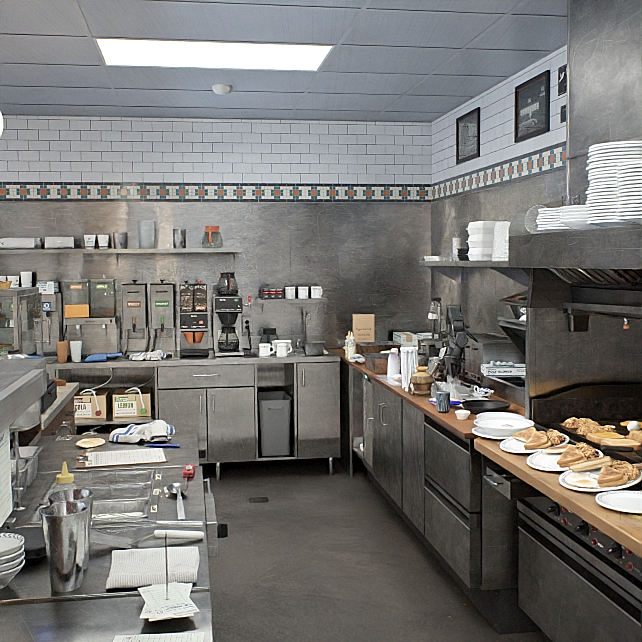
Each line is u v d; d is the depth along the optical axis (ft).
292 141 21.975
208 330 21.944
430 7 12.293
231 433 19.862
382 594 13.155
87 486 8.460
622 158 8.516
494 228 15.736
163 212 21.577
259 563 14.552
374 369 17.346
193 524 7.359
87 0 11.825
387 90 18.274
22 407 4.562
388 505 17.928
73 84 17.389
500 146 17.576
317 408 20.147
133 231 21.490
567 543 9.884
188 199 21.653
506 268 15.979
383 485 16.699
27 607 5.736
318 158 22.109
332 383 20.166
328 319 22.420
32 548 6.579
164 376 19.535
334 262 22.349
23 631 5.362
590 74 10.575
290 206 22.073
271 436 20.241
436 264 18.782
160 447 10.656
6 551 5.956
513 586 11.682
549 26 13.355
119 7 12.162
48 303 20.273
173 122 21.474
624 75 9.752
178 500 8.048
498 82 17.479
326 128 22.093
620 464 8.711
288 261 22.157
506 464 9.863
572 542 9.753
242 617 12.350
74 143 21.129
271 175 21.945
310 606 12.722
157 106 19.921
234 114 21.091
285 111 20.732
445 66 16.057
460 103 19.876
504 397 14.057
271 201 21.988
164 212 21.581
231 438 19.870
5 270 21.063
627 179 7.898
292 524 16.691
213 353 20.930
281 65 15.873
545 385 11.467
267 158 21.902
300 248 22.184
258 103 19.649
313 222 22.194
